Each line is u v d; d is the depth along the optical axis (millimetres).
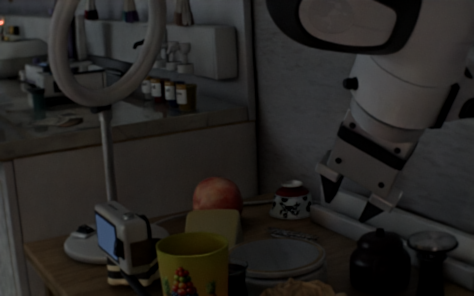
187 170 1505
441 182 1106
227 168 1549
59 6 1017
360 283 985
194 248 874
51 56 1036
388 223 1133
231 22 1554
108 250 890
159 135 1463
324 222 1245
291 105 1442
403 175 1182
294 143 1452
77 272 1102
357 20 536
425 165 1133
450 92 596
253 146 1571
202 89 1719
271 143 1528
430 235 915
